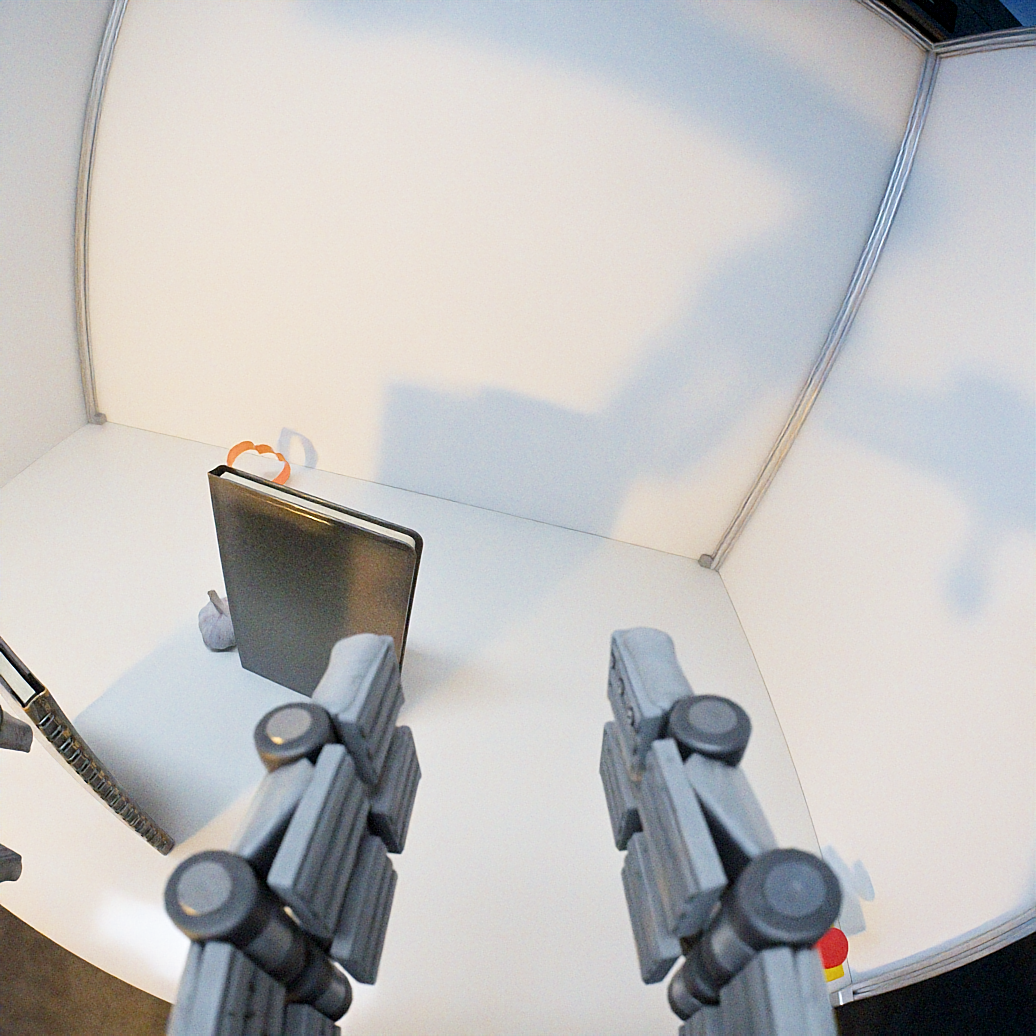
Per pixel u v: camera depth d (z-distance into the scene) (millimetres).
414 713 467
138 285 562
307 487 717
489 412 703
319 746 72
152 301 581
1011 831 208
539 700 523
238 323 615
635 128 463
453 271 584
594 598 692
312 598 357
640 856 77
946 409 394
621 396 682
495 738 469
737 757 69
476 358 655
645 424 706
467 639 568
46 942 429
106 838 254
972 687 306
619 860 386
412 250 566
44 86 247
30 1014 264
